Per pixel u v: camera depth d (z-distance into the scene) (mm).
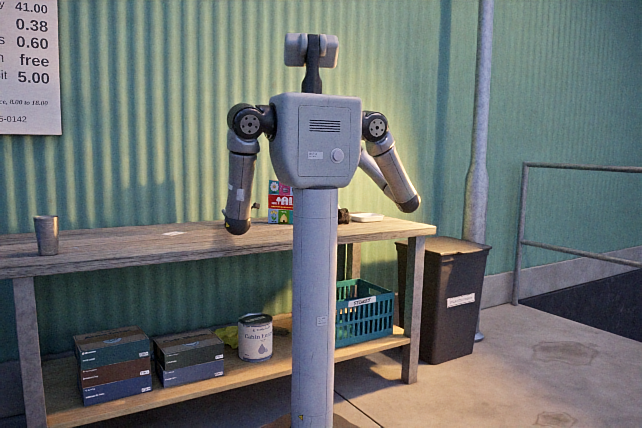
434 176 3160
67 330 2106
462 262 2591
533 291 3900
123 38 2063
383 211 2965
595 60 3993
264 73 2431
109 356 1694
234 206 1608
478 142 2836
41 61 1880
